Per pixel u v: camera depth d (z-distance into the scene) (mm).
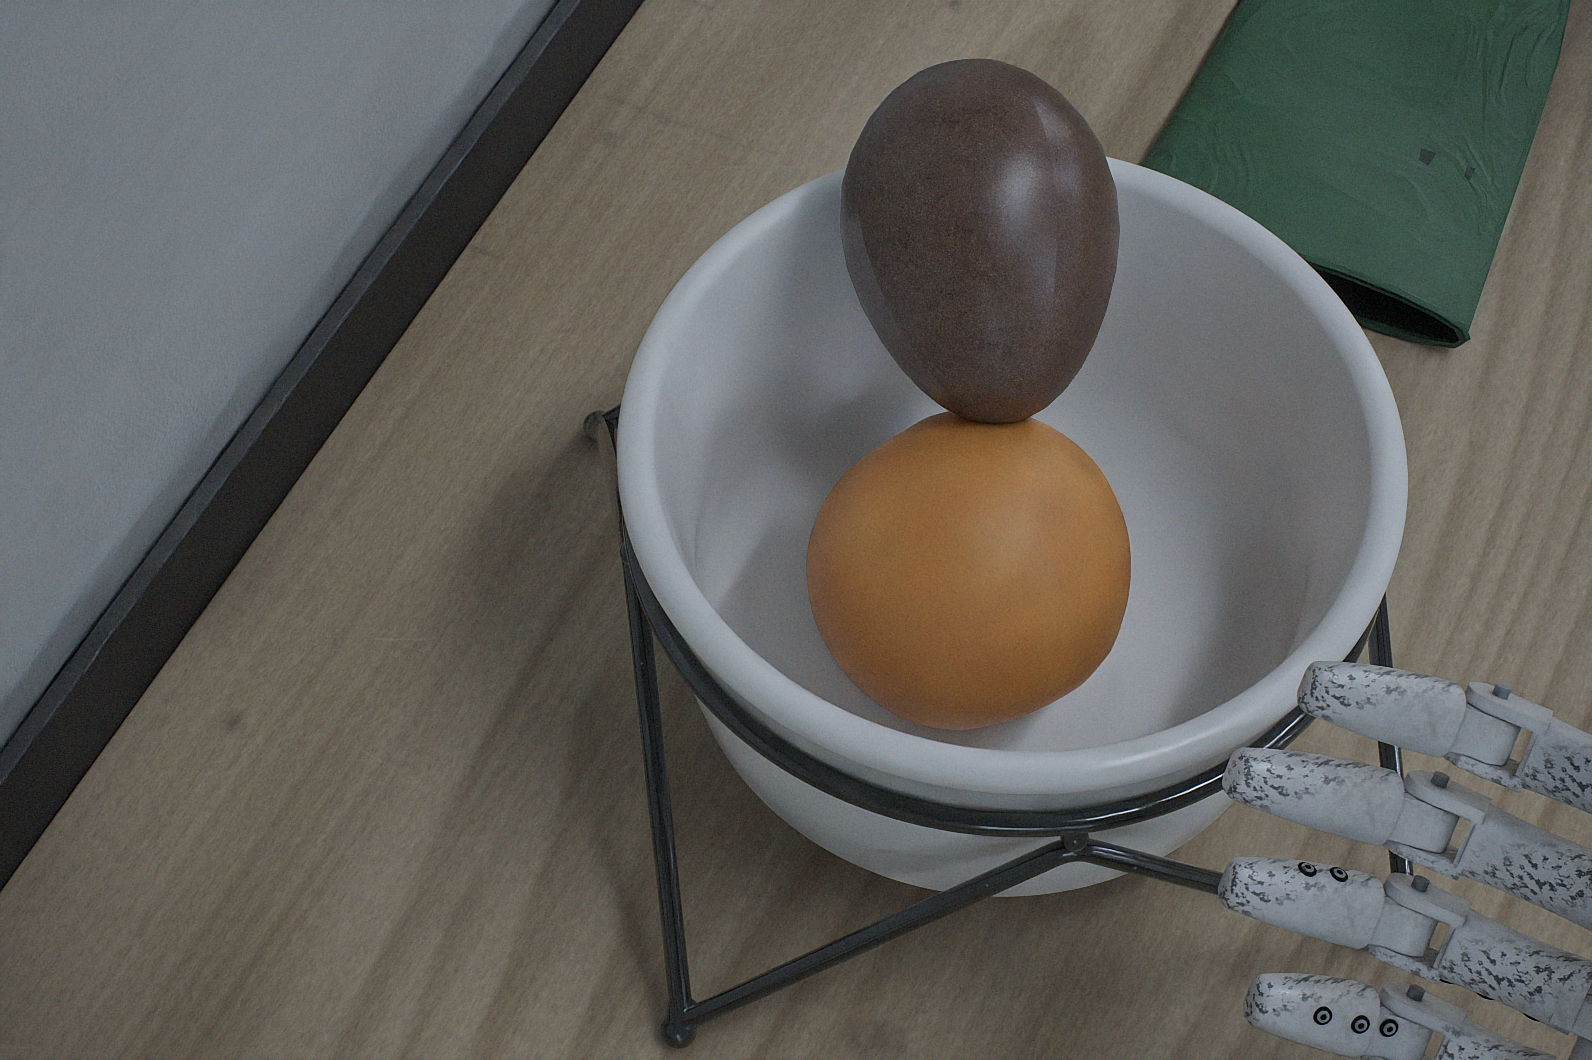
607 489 719
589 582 748
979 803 627
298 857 705
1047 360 651
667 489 662
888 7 856
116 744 721
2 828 689
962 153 645
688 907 700
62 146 628
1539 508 766
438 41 777
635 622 673
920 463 655
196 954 691
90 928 694
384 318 776
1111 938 697
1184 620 715
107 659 705
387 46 751
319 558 751
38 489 675
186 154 678
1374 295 801
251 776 717
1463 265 794
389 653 736
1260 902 577
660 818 674
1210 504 730
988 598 644
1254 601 715
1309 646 628
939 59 846
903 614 649
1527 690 736
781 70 842
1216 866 708
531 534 756
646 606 656
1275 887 576
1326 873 581
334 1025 682
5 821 689
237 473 731
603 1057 679
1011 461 653
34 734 688
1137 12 857
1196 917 701
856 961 693
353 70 739
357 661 735
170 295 697
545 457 769
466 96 806
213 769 718
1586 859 575
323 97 730
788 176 821
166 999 685
